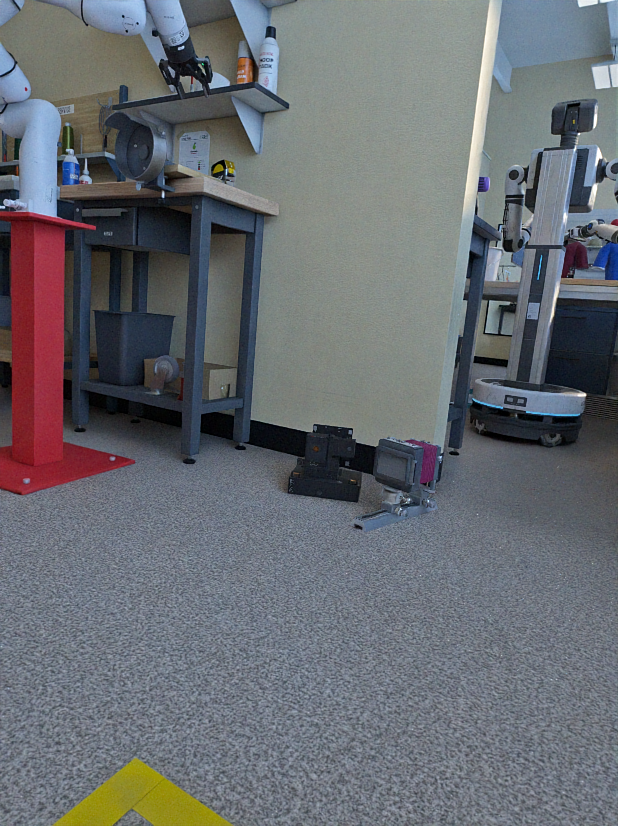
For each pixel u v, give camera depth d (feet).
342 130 6.024
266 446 6.988
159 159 5.135
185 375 5.912
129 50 7.527
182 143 7.208
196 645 2.881
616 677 2.921
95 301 8.416
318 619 3.224
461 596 3.643
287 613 3.258
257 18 6.206
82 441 6.585
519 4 19.170
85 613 3.080
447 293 5.610
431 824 1.974
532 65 23.498
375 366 6.107
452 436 7.482
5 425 7.016
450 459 7.267
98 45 7.825
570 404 8.369
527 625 3.357
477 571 4.033
